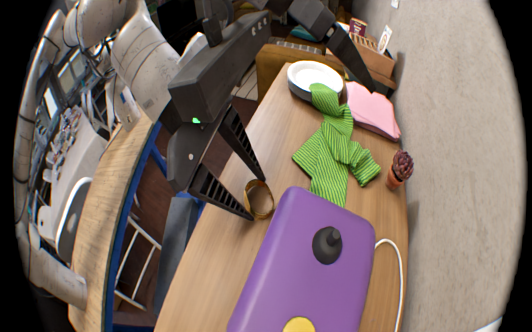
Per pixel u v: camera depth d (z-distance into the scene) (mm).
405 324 176
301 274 140
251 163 288
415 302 175
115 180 389
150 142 510
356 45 445
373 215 286
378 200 300
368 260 142
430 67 226
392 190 310
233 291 233
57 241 216
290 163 348
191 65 87
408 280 222
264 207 302
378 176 328
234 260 257
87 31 58
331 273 139
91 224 306
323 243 139
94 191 367
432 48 204
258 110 433
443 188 179
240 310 128
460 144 136
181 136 175
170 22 2025
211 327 203
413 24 281
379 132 388
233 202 252
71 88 1858
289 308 126
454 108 150
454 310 76
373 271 235
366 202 300
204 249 264
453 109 153
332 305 124
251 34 115
